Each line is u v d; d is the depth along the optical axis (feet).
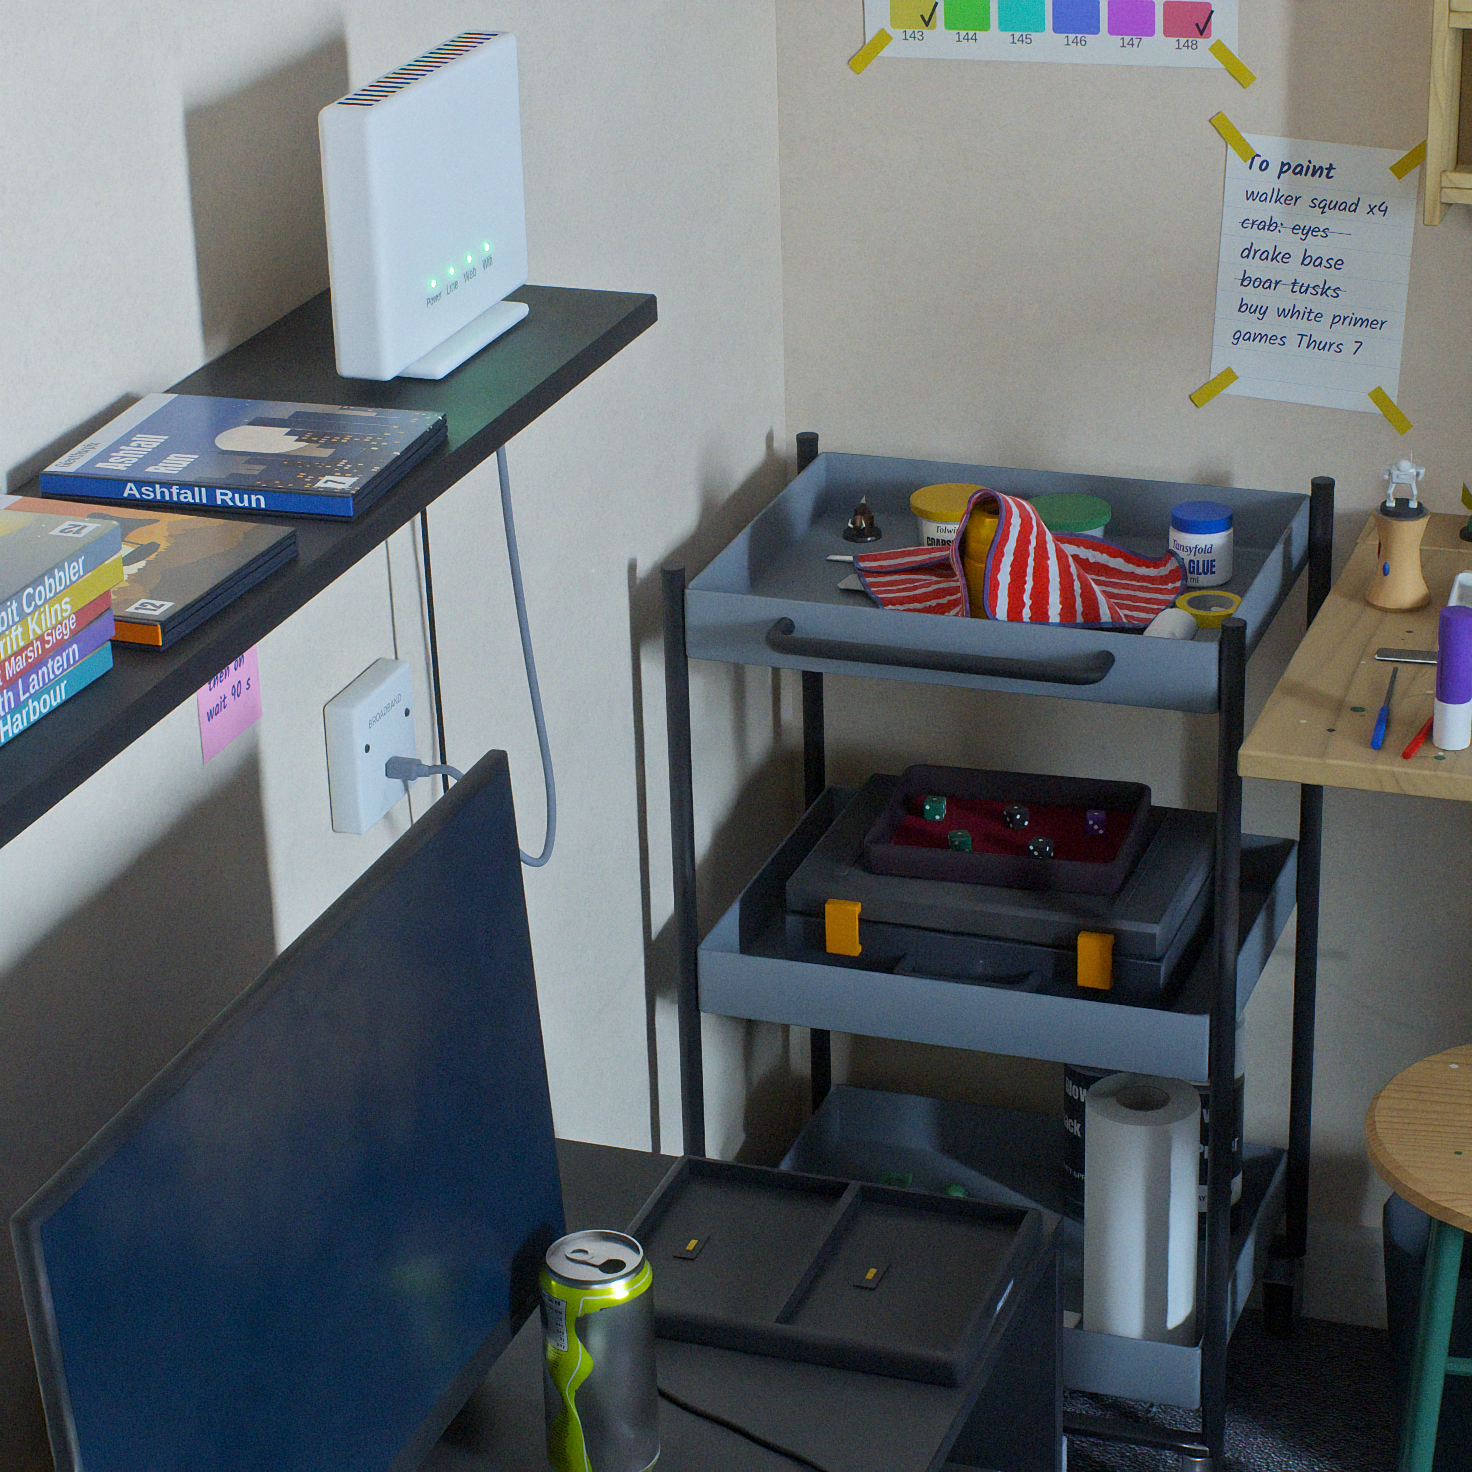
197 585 5.753
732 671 9.997
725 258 9.590
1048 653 8.804
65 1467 5.540
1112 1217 9.459
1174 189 9.567
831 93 9.781
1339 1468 9.969
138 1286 5.688
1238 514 9.646
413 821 8.096
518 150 7.131
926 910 9.428
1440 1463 9.699
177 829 7.051
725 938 9.635
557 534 8.705
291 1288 6.171
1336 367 9.601
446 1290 6.753
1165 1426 10.173
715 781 9.964
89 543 5.402
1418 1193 8.399
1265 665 9.986
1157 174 9.567
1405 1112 8.694
